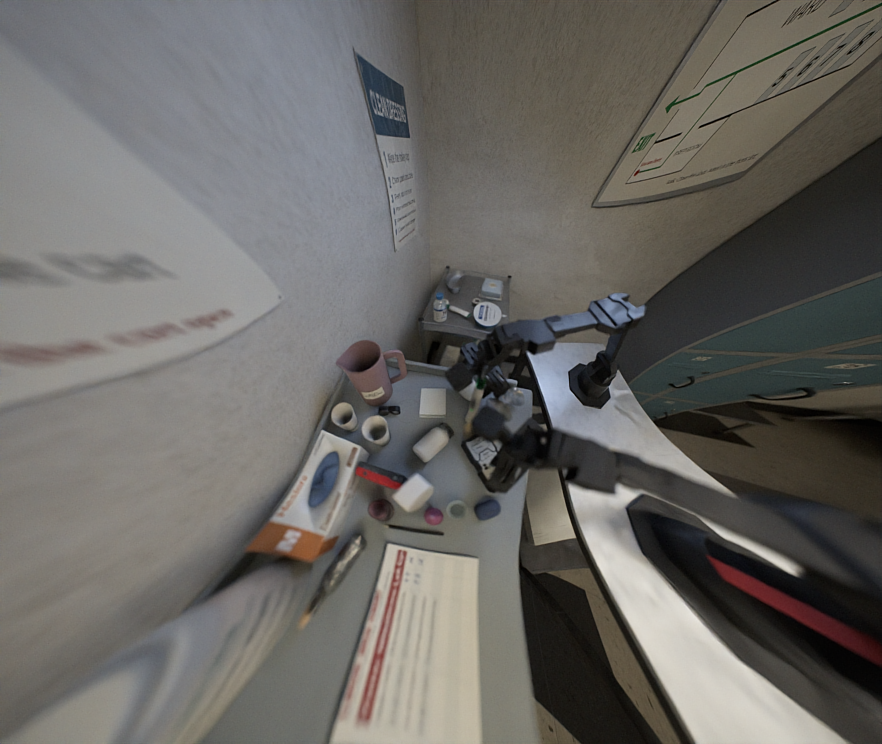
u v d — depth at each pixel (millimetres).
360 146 496
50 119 229
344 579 356
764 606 404
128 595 318
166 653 246
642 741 474
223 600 276
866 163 836
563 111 762
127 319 241
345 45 474
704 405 1284
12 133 221
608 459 246
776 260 851
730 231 959
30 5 239
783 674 423
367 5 540
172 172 265
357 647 319
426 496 397
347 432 544
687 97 751
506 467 353
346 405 523
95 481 262
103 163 238
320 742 304
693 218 923
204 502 329
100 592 301
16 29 233
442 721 300
